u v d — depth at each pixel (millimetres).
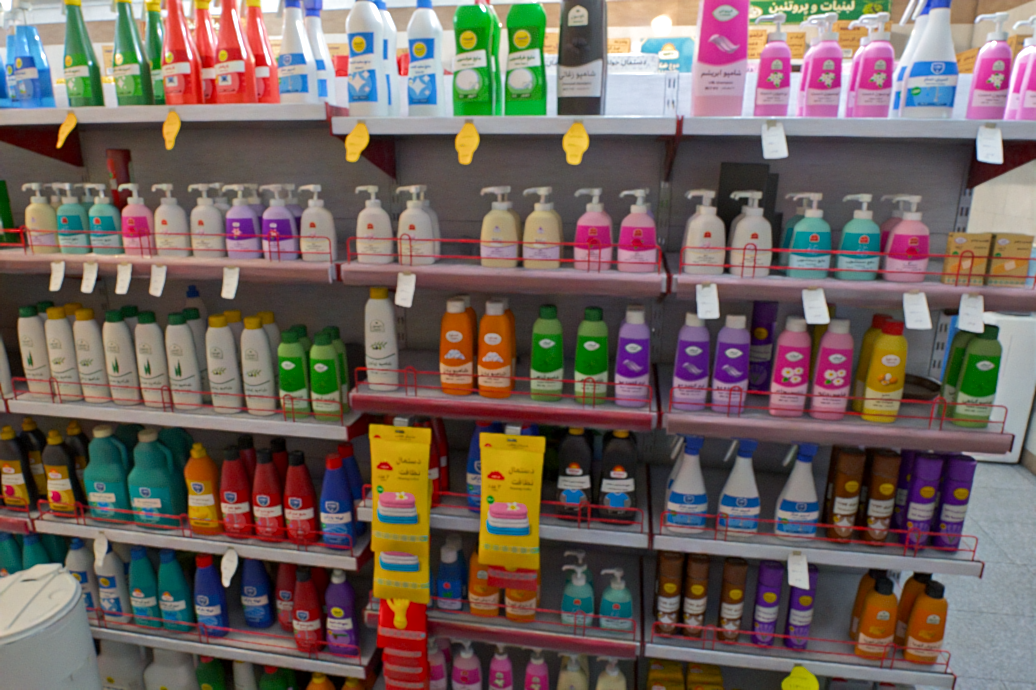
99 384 1705
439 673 1800
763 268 1379
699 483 1531
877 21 1220
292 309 1987
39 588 1726
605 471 1566
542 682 1750
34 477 1936
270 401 1664
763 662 1593
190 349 1668
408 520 1568
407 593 1615
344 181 1855
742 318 1412
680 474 1538
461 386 1562
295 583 1895
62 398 1755
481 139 1730
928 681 1536
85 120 1502
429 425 1619
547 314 1477
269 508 1737
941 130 1228
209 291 2016
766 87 1263
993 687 2348
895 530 1461
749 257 1374
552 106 1712
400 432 1564
